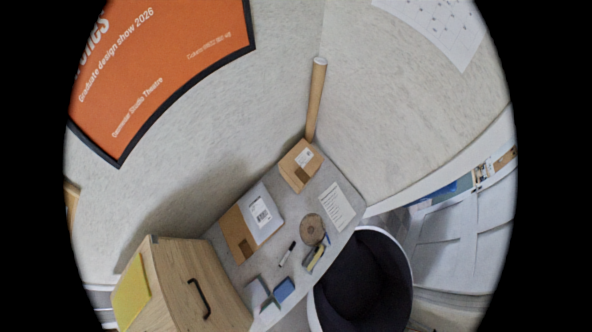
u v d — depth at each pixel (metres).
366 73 0.322
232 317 0.320
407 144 0.313
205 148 0.333
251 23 0.194
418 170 0.307
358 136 0.499
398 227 1.218
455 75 0.099
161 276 0.183
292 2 0.220
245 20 0.184
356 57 0.317
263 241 0.517
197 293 0.267
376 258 0.818
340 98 0.474
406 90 0.240
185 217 0.412
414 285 0.616
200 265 0.370
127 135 0.118
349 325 0.578
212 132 0.323
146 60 0.094
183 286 0.235
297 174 0.601
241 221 0.549
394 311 0.494
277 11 0.219
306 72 0.454
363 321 0.591
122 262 0.168
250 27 0.199
